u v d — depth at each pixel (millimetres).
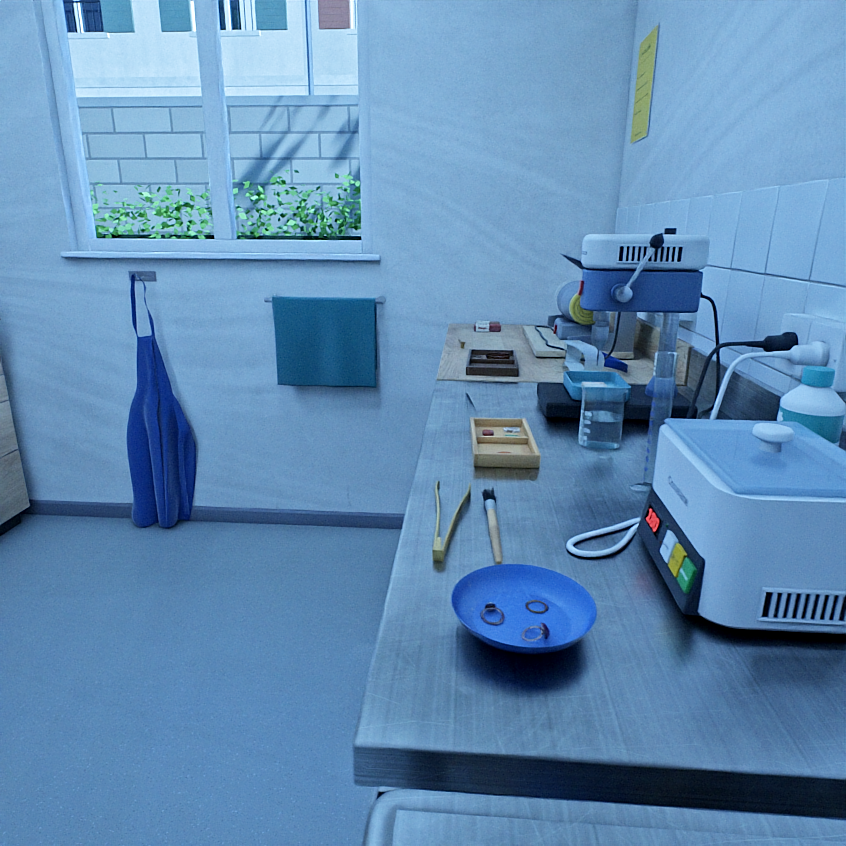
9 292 2515
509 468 937
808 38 991
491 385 1434
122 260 2442
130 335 2530
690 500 590
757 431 596
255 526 2703
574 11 2081
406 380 2499
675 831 374
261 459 2649
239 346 2510
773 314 1073
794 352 850
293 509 2708
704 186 1417
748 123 1199
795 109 1025
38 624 2029
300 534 2635
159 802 1404
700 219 1427
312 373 2439
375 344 2409
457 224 2309
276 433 2609
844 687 492
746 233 1187
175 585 2254
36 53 2244
